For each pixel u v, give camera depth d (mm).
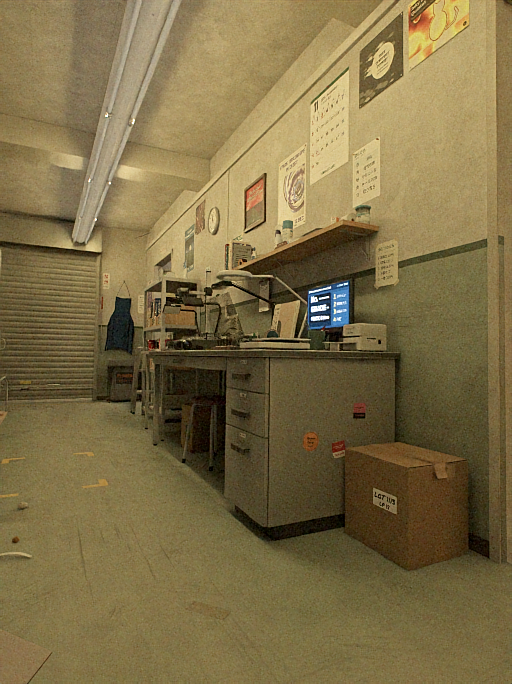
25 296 6198
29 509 1966
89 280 6598
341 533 1747
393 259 2020
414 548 1460
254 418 1732
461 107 1711
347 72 2376
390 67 2072
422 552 1476
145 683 937
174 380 5272
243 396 1828
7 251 6130
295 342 1853
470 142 1669
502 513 1519
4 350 6052
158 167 4147
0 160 4466
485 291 1594
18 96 3344
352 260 2294
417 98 1918
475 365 1622
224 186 4006
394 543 1504
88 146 3868
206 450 3177
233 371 1937
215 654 1031
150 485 2350
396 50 2039
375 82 2166
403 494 1474
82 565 1454
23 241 6064
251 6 2452
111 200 5588
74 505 2026
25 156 3839
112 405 5954
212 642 1074
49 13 2522
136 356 5266
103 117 3069
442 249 1773
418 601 1267
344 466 1812
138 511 1960
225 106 3441
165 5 2029
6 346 6060
